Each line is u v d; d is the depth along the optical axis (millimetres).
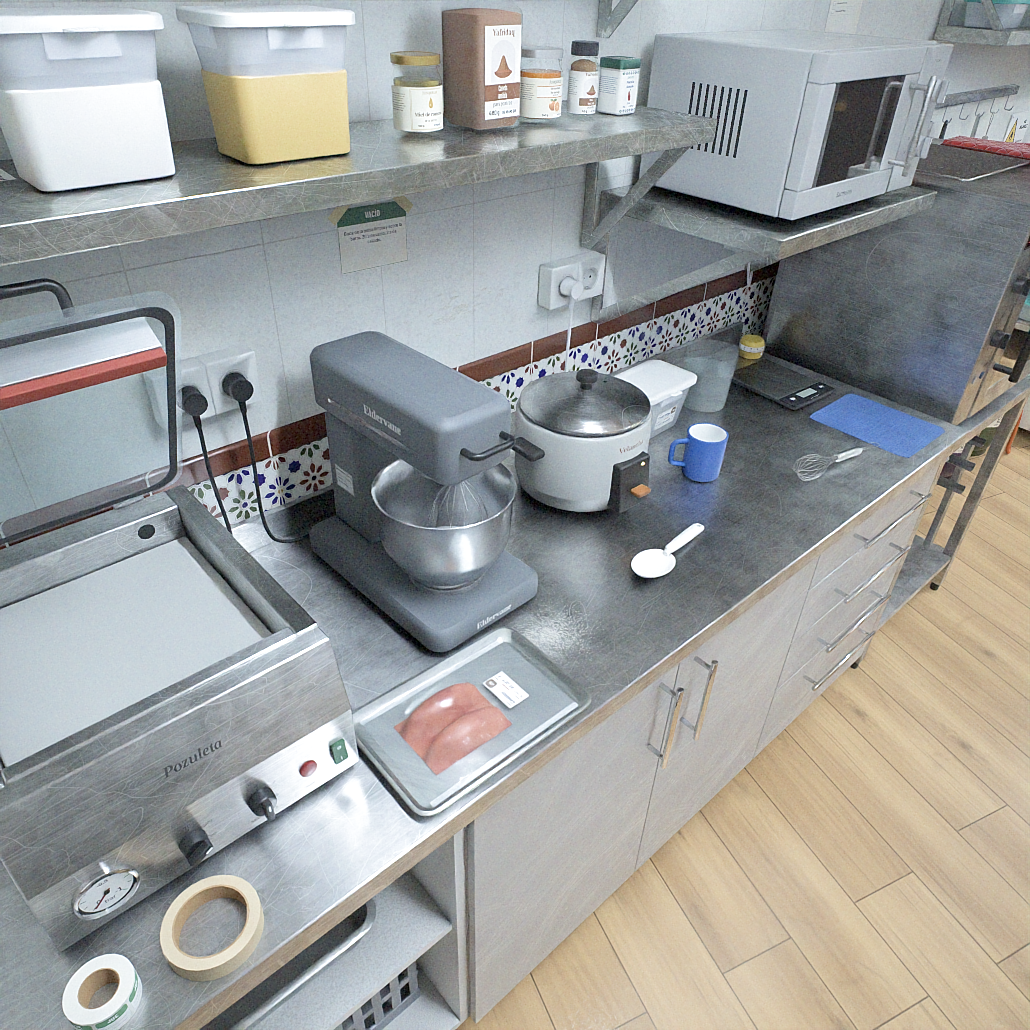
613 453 1366
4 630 948
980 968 1658
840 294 1948
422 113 1034
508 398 1652
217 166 885
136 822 784
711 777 1752
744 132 1356
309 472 1384
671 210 1447
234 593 1015
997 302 1691
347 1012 1126
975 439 2341
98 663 909
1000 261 1657
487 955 1314
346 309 1285
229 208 805
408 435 1039
